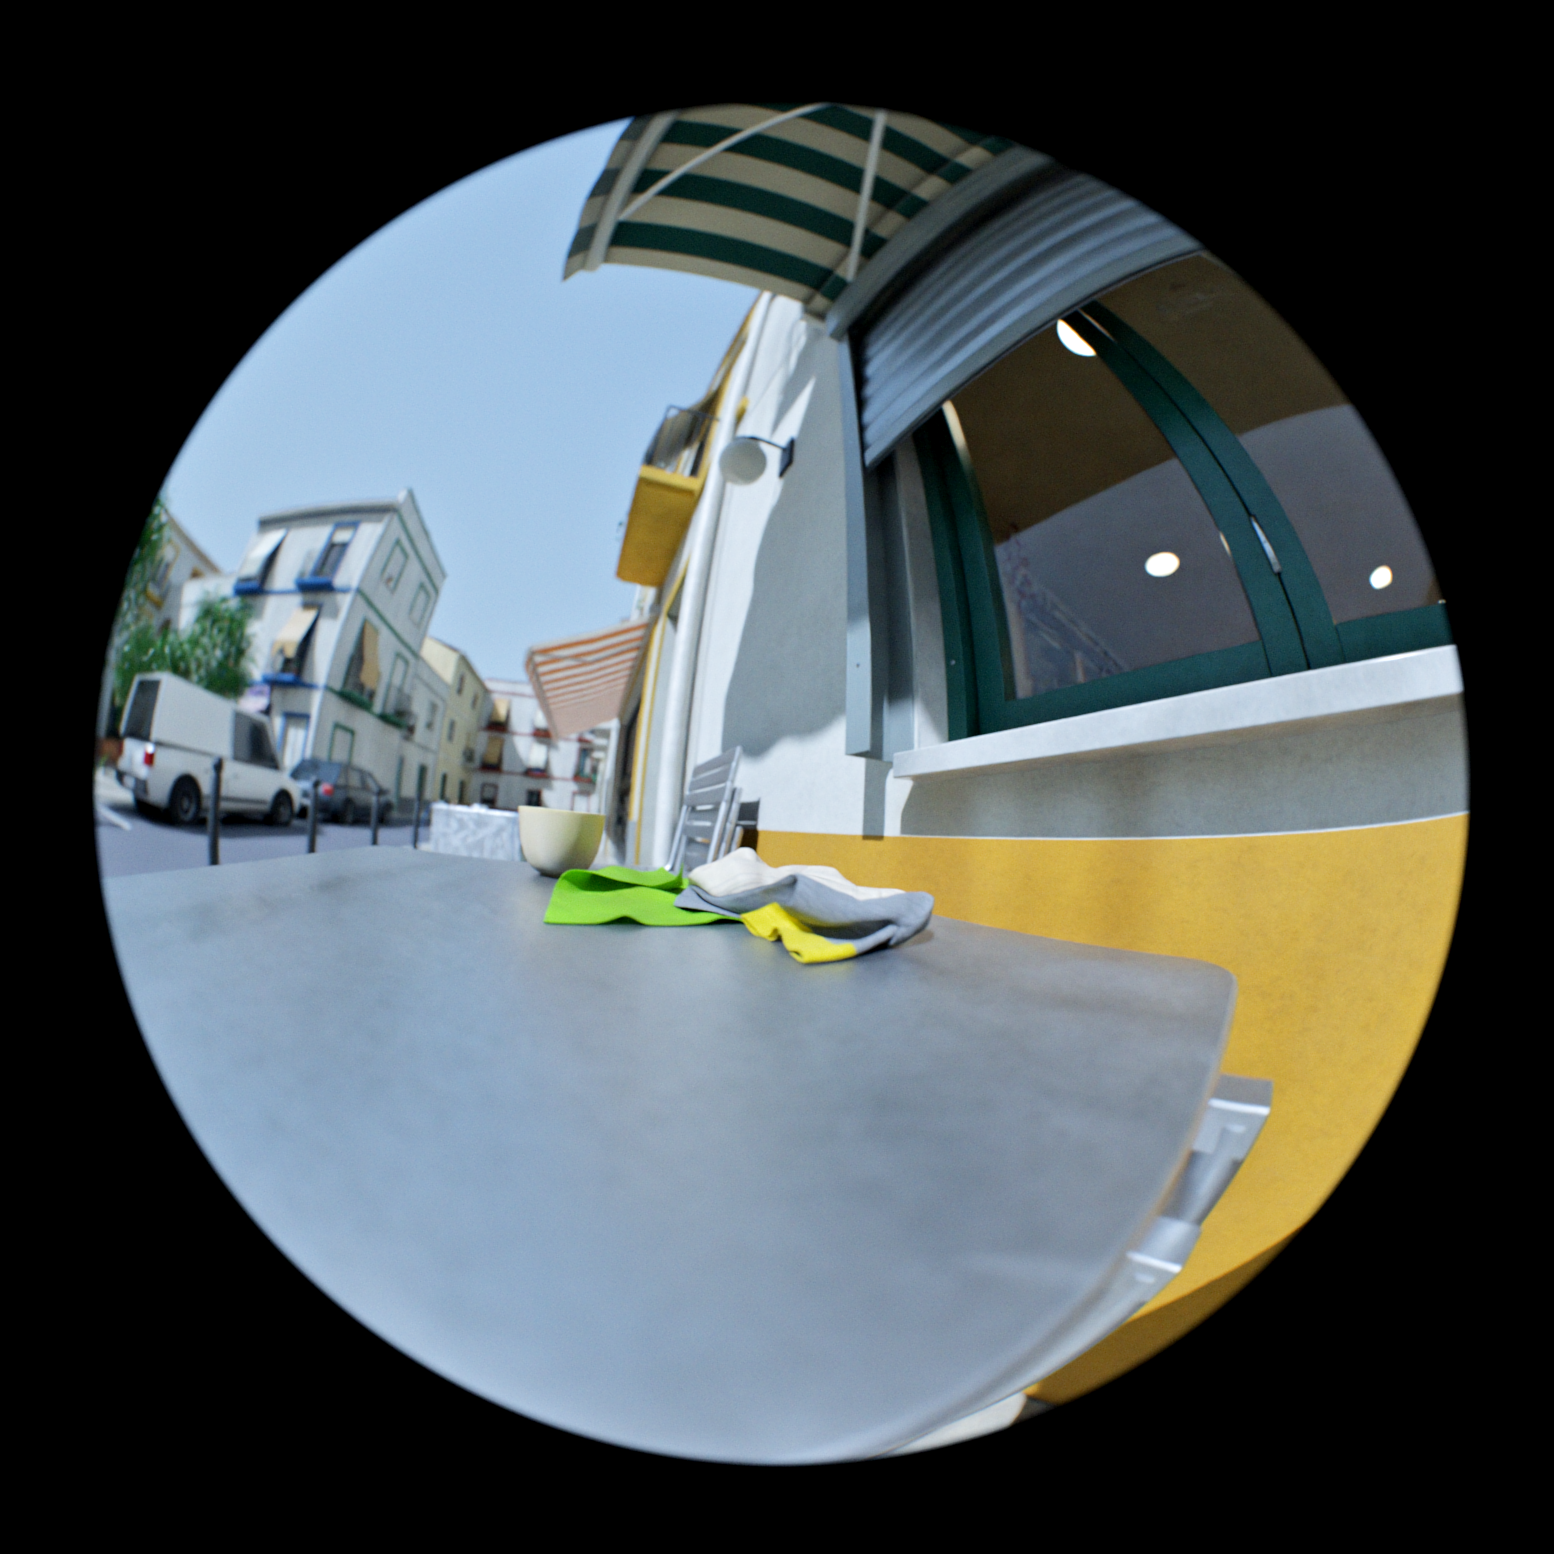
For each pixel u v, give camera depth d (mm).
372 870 221
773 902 252
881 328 571
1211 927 183
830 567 775
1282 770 143
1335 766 97
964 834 436
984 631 516
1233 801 182
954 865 443
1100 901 280
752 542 1287
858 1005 137
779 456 1127
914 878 498
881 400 511
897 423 464
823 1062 96
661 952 186
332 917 111
